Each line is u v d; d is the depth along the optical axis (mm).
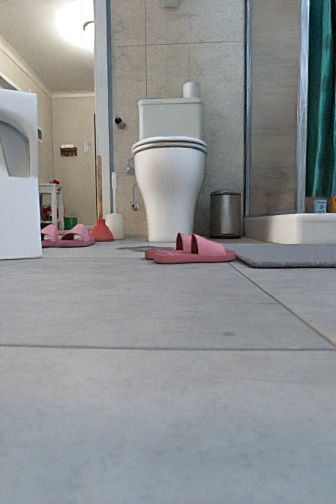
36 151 775
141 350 216
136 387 166
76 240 1291
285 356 202
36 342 230
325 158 1085
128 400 154
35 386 167
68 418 139
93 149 5682
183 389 163
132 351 214
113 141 1976
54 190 4742
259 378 174
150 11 1879
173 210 1423
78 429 131
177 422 136
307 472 106
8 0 3221
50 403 151
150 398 155
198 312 306
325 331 246
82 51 4244
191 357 203
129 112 1951
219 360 198
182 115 1768
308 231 1092
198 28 1872
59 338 238
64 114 5649
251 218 1755
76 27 3711
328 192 1126
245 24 1852
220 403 150
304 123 1067
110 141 1977
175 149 1303
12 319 287
